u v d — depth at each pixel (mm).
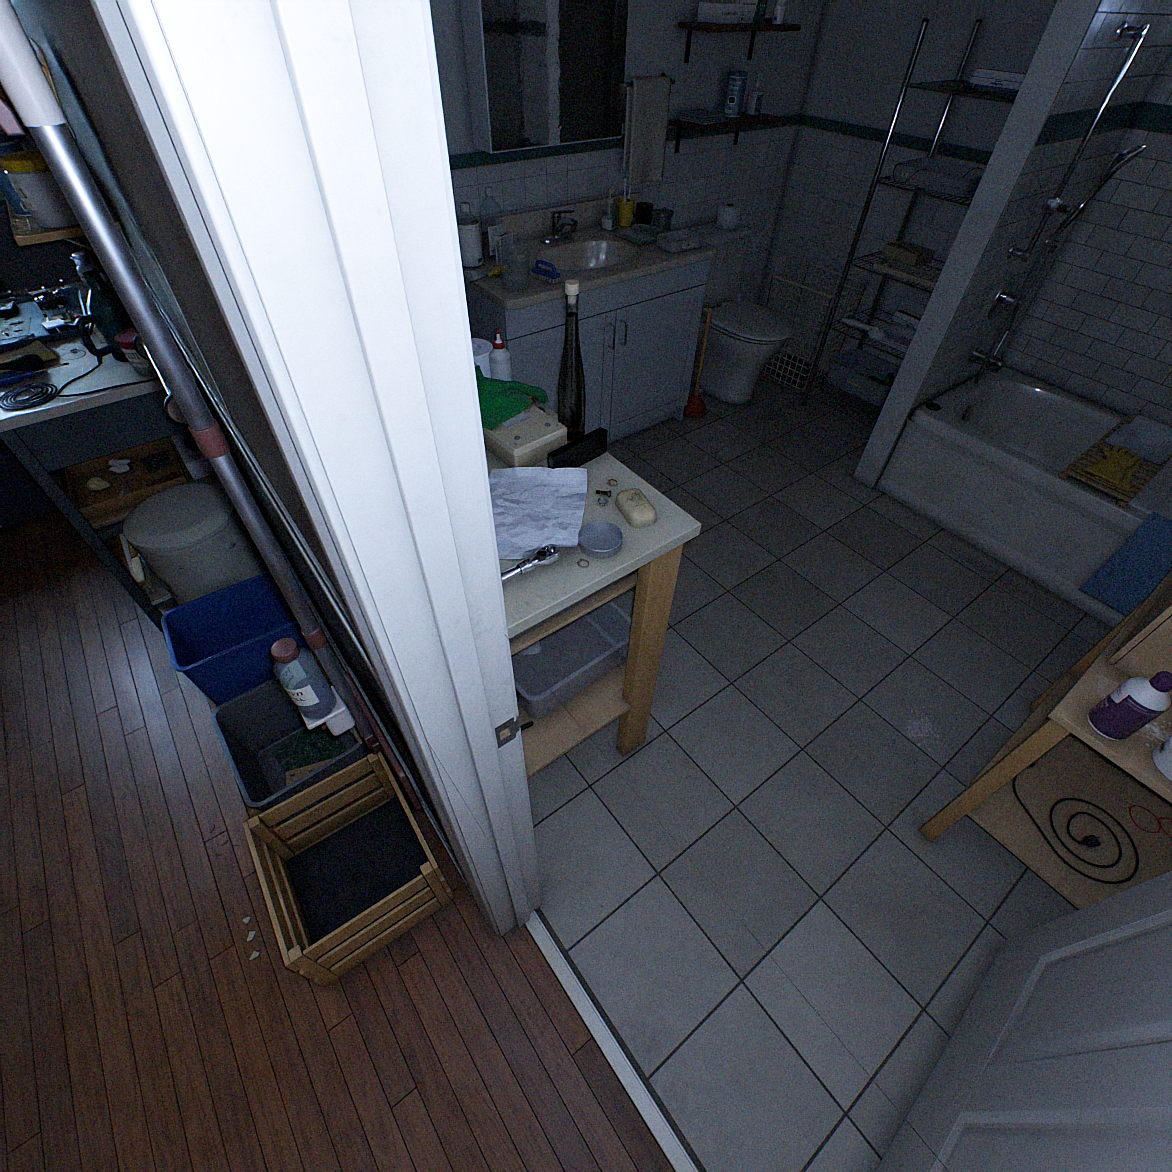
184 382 587
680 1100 1239
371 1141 1182
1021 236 2093
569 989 1368
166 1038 1286
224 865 1538
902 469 2612
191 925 1440
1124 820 1462
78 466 1889
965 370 2556
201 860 1545
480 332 2291
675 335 2684
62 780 1683
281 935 1201
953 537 2523
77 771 1703
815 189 3109
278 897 1303
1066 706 1174
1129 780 1537
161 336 552
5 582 2206
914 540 2502
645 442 2967
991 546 2429
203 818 1621
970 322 2274
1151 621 1165
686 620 2163
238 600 1721
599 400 2636
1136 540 2003
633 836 1619
